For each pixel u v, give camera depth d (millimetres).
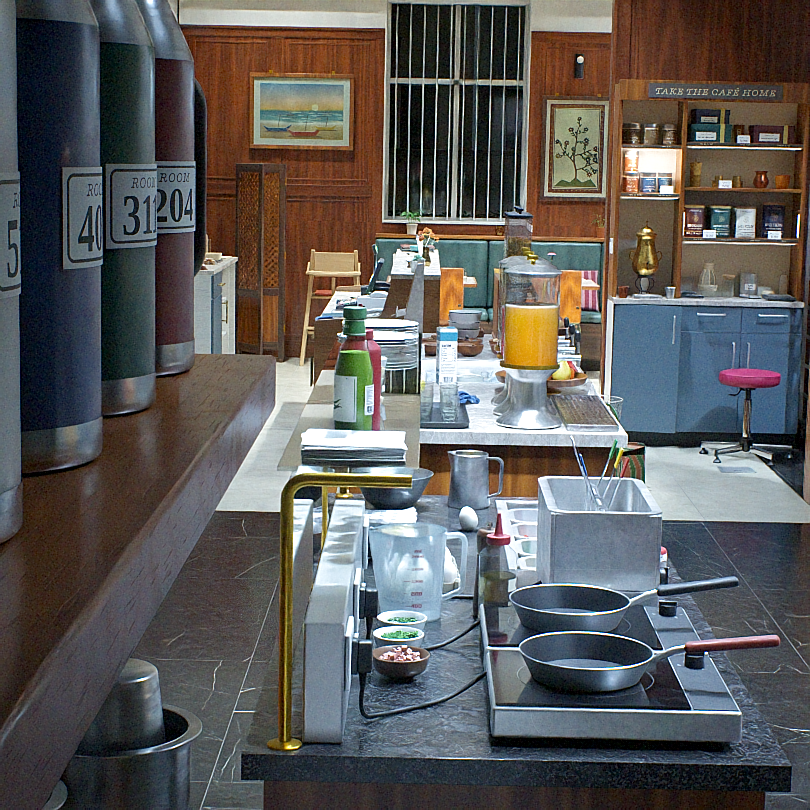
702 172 11073
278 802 2663
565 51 14856
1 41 484
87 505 563
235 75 14910
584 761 2618
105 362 735
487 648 2981
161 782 911
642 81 10738
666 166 11070
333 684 2657
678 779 2620
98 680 448
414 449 5678
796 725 5675
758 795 2654
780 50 11004
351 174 15015
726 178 11077
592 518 3326
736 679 3041
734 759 2639
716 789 2622
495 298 8271
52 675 392
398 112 29207
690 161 11064
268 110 14923
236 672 6125
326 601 2767
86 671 431
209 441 690
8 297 497
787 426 10927
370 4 14820
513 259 6140
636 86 10742
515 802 2659
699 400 10910
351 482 2594
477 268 14947
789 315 10832
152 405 779
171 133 858
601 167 14963
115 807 901
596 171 14968
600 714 2662
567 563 3338
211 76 14913
